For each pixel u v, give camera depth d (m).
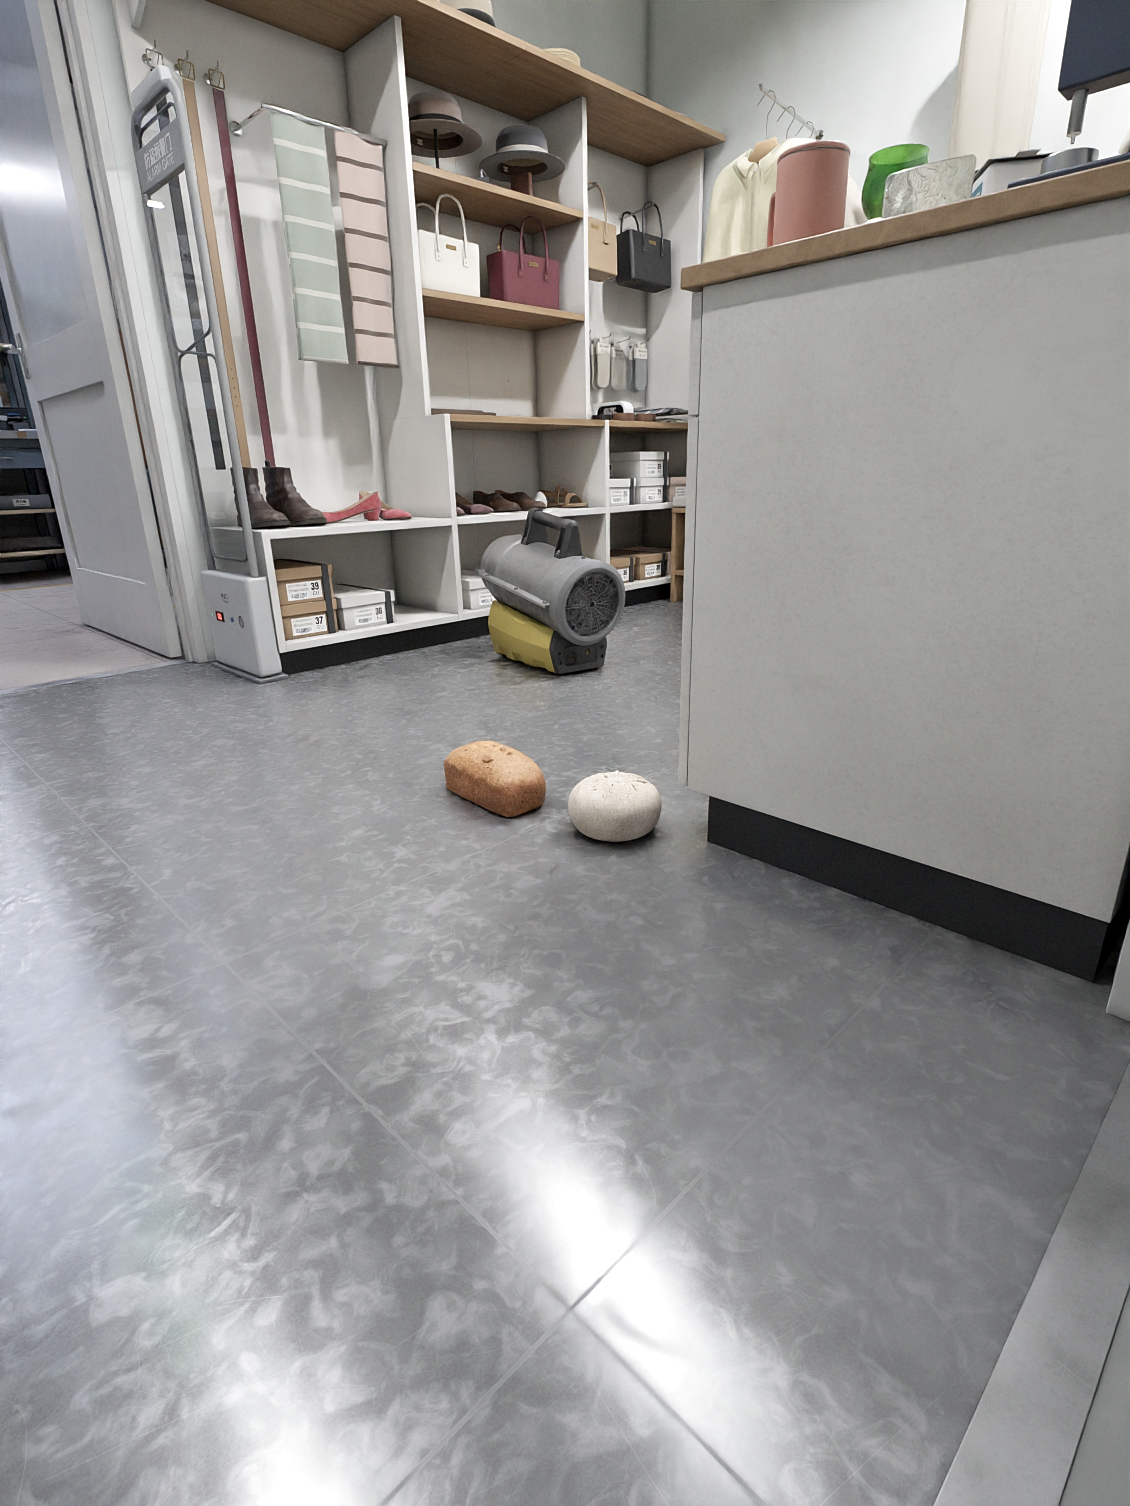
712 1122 0.700
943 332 0.811
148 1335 0.537
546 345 3.076
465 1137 0.691
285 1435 0.479
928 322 0.819
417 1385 0.503
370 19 2.198
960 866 0.945
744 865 1.151
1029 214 0.731
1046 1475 0.449
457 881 1.126
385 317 2.446
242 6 2.123
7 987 0.913
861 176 2.786
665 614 3.155
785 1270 0.570
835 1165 0.654
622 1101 0.726
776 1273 0.568
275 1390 0.503
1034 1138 0.675
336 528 2.296
